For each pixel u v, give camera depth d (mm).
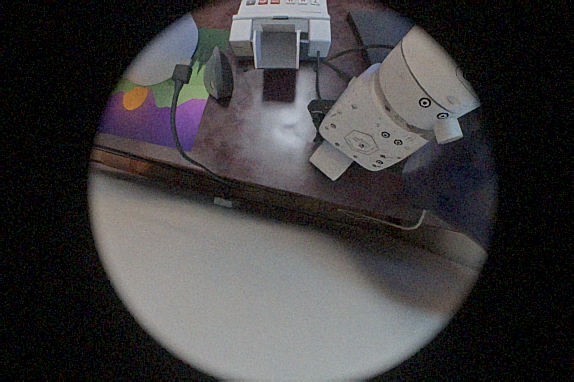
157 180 985
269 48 296
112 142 348
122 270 138
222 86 310
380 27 339
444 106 104
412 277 330
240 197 1082
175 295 136
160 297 127
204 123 350
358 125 180
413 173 290
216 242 288
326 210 1099
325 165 296
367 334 142
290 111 352
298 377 89
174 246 228
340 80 356
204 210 517
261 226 494
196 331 106
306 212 1098
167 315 111
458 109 102
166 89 352
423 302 222
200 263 204
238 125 351
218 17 360
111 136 348
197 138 349
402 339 138
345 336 136
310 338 127
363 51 348
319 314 162
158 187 723
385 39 338
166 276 157
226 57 344
